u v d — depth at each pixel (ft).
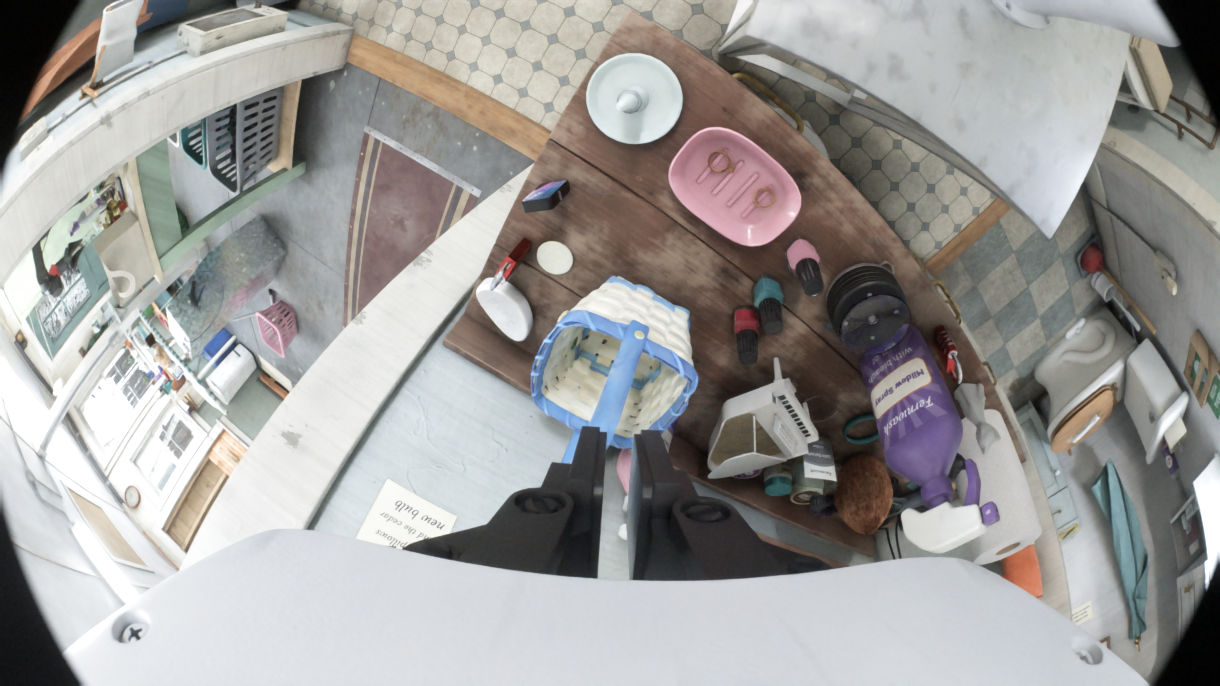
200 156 3.135
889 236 1.102
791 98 2.975
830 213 1.115
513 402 1.707
